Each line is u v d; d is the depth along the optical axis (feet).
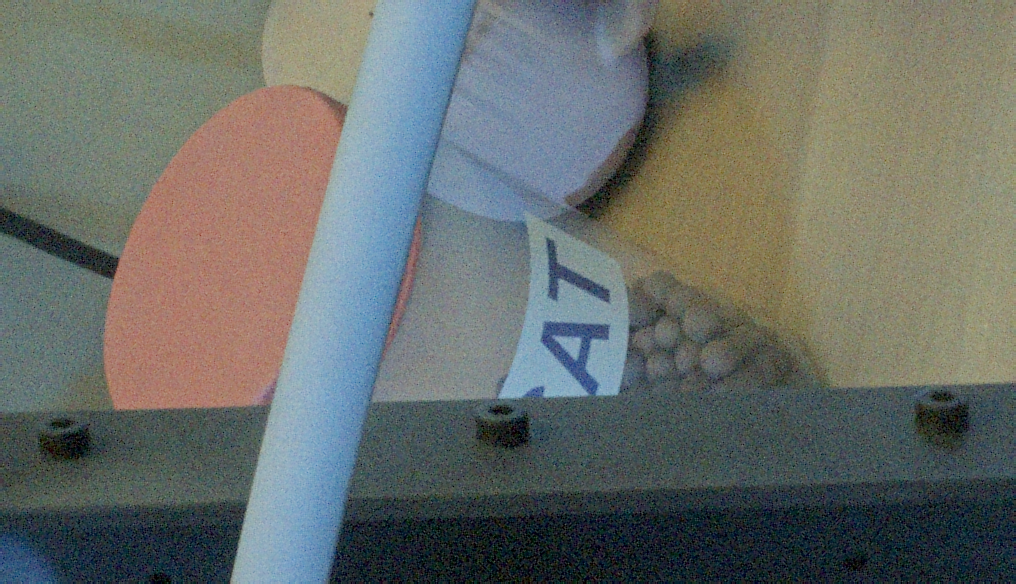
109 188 2.316
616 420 0.669
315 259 0.324
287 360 0.326
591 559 0.663
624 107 2.070
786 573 0.665
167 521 0.626
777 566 0.665
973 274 1.786
